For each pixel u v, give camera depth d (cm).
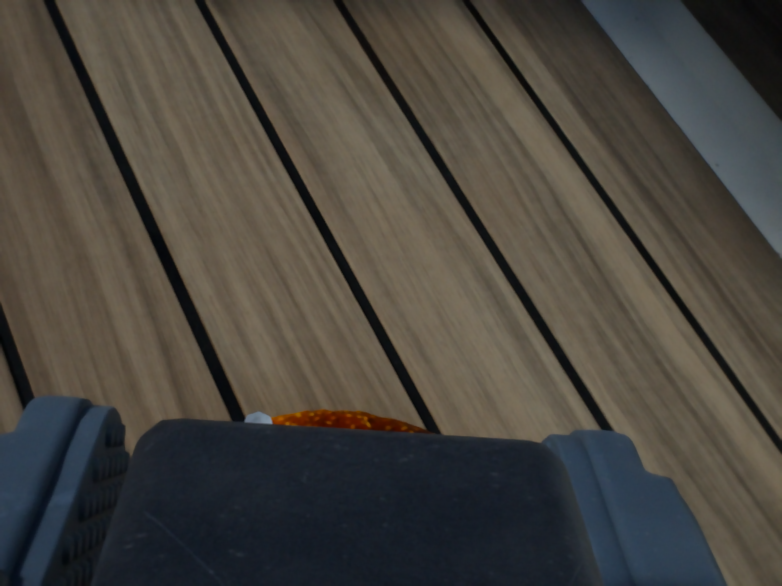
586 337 41.0
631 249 44.0
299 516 8.3
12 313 36.5
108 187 40.3
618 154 47.1
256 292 39.0
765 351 42.5
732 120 50.8
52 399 15.8
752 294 44.1
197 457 8.9
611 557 13.6
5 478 13.9
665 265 44.0
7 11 44.4
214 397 36.3
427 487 8.8
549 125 47.2
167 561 7.7
